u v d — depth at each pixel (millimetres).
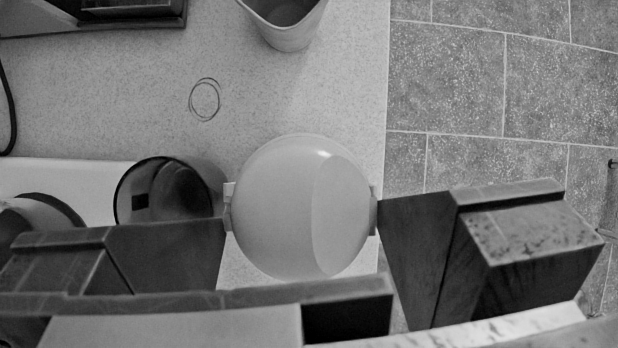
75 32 297
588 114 1228
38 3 230
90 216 277
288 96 316
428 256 85
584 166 1244
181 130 317
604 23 1199
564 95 1221
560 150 1238
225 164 320
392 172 1237
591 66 1213
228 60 312
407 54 1205
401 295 119
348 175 139
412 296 104
